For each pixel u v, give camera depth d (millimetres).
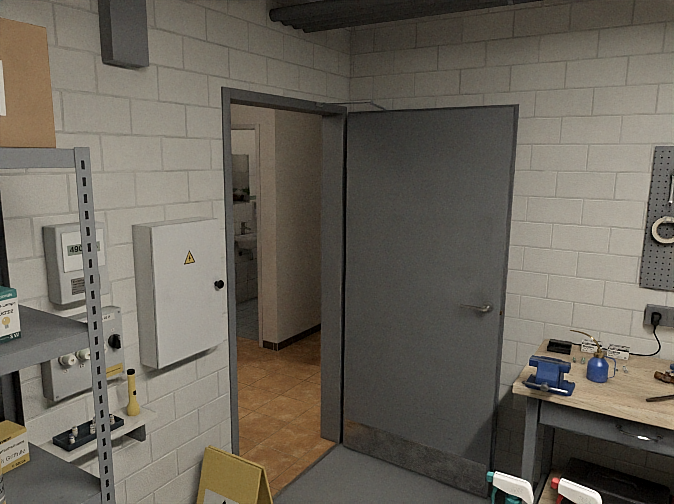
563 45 2437
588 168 2459
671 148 2260
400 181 2830
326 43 2801
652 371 2256
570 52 2426
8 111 1111
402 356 2982
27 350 1147
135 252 1899
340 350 3250
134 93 1842
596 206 2465
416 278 2861
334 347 3267
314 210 5237
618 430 1970
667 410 1907
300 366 4596
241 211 6439
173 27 1953
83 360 1716
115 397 1906
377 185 2912
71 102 1654
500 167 2524
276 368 4549
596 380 2135
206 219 2065
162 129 1959
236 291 6513
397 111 2811
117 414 1884
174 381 2138
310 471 3066
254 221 6663
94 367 1288
